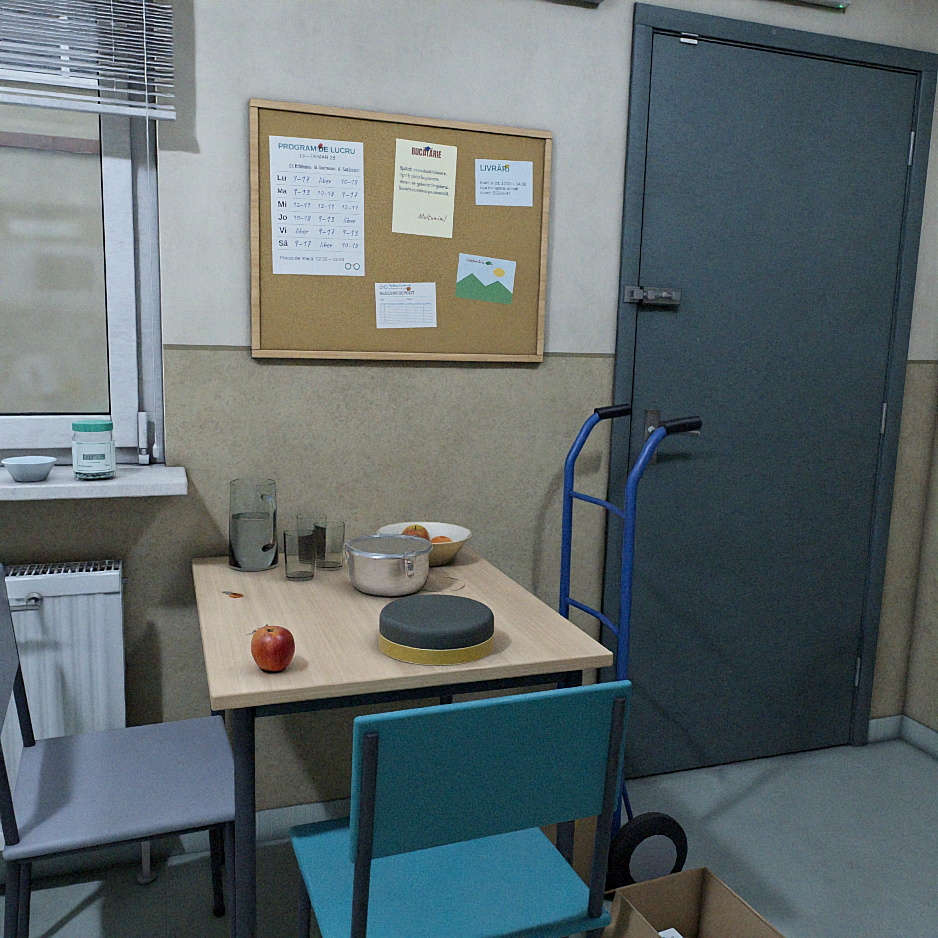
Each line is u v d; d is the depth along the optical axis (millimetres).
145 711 2060
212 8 1873
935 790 2548
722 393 2449
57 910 1922
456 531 2125
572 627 1626
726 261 2387
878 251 2549
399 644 1439
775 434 2530
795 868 2153
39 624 1838
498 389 2226
